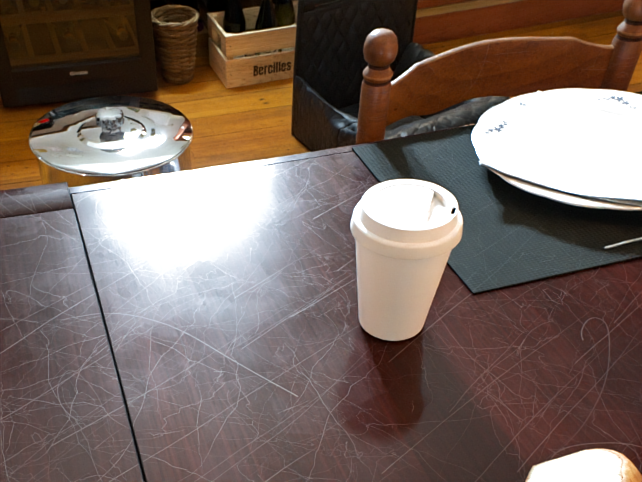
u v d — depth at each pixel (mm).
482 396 690
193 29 2748
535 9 3110
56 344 740
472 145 992
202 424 668
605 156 936
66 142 1331
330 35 2440
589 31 3100
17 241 858
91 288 800
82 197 920
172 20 2827
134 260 834
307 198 917
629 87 2774
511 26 3125
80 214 895
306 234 866
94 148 1318
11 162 2474
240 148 2540
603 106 1014
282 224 880
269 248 848
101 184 940
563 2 3126
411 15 2551
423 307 714
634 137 956
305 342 741
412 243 652
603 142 957
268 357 727
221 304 782
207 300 786
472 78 1091
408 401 686
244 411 678
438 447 649
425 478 626
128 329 755
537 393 692
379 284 692
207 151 2528
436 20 3020
